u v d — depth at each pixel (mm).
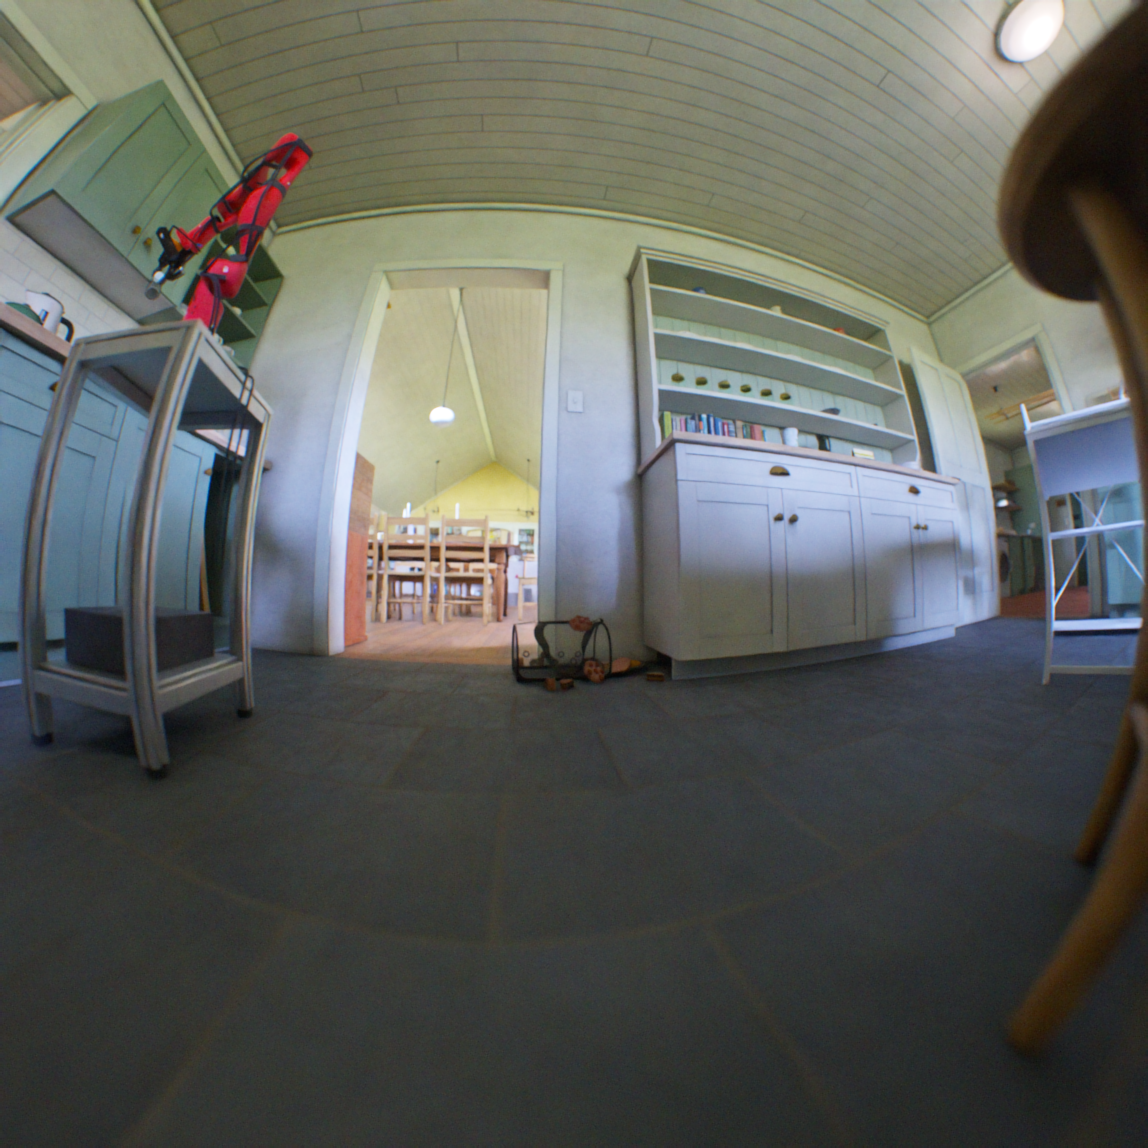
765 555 1362
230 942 134
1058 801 211
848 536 1438
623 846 397
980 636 1419
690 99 1105
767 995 153
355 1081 68
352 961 171
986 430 4167
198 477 1052
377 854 335
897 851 282
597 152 1498
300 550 1507
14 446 277
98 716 368
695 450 1357
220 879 199
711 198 1770
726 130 1264
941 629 1561
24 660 204
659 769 619
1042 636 1080
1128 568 760
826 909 234
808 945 195
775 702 960
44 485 252
